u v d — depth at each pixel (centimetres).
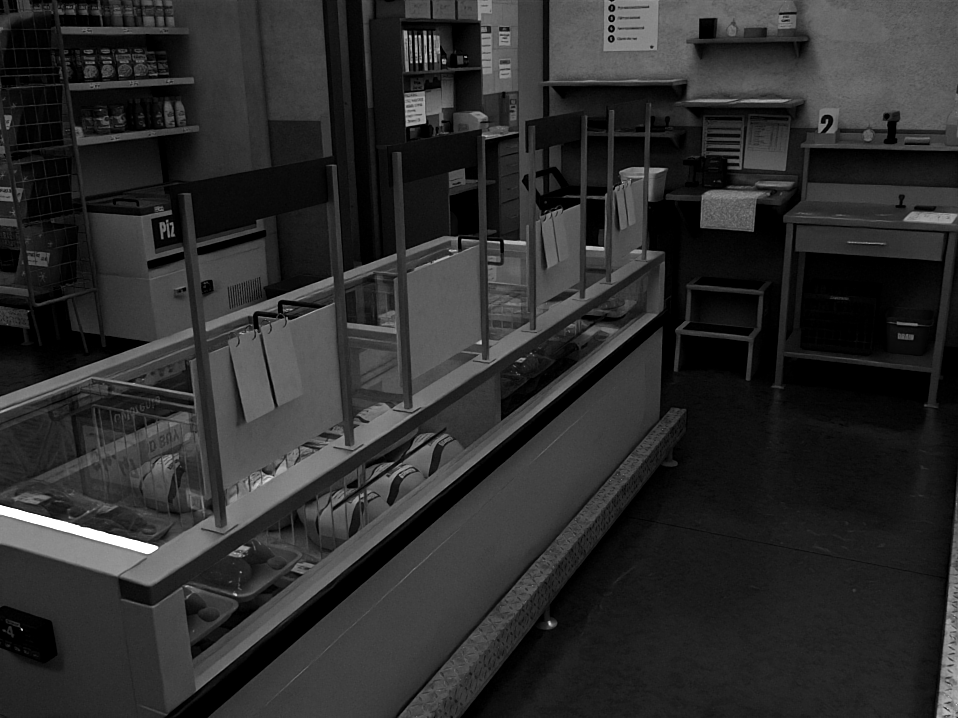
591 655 279.8
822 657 276.5
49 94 531.8
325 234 653.5
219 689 169.6
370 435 211.9
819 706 256.2
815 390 486.5
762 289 509.2
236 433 173.9
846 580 315.4
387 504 242.7
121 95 624.1
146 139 647.0
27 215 531.3
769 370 517.5
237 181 166.3
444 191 750.7
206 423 165.5
